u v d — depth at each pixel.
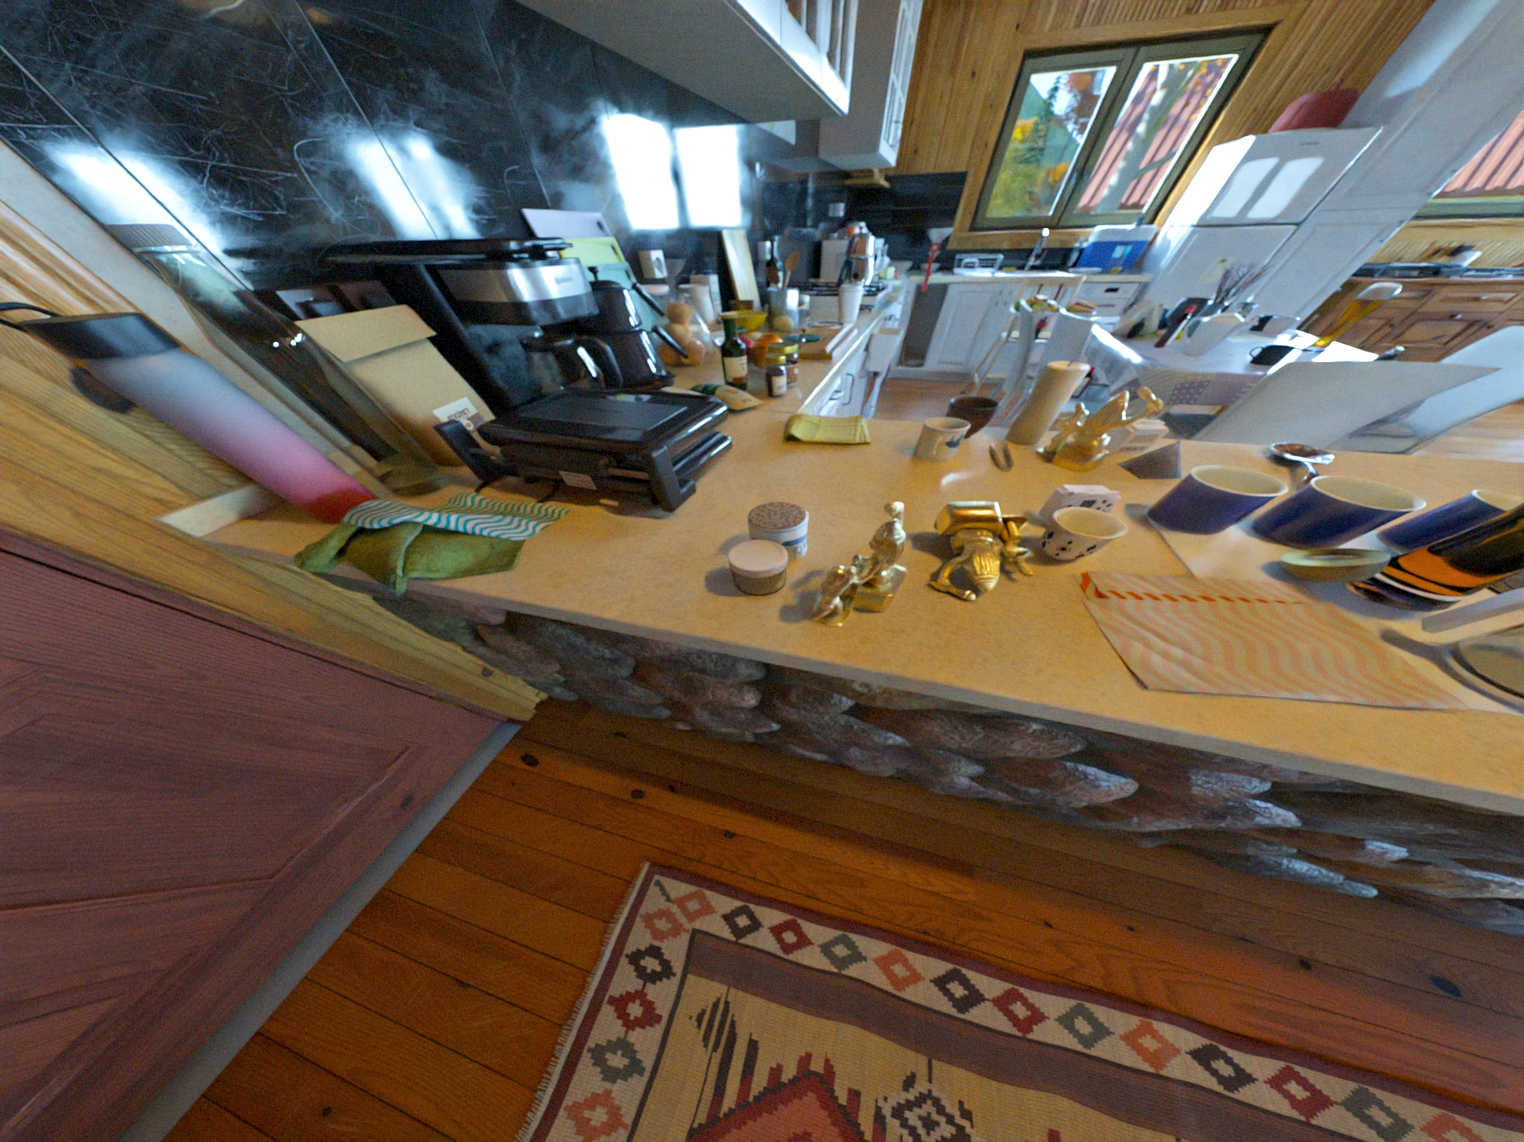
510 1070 0.661
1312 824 0.496
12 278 0.357
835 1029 0.685
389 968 0.757
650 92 0.950
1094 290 2.782
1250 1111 0.613
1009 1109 0.619
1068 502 0.429
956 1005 0.703
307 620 0.605
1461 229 2.469
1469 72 1.822
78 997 0.543
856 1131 0.607
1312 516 0.395
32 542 0.416
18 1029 0.500
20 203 0.351
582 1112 0.625
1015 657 0.325
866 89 1.858
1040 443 0.642
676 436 0.468
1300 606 0.351
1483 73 1.816
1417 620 0.342
